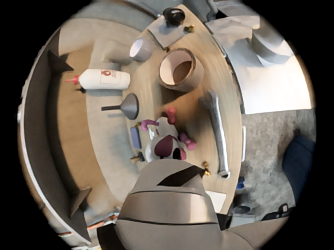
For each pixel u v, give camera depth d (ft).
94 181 0.890
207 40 0.390
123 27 1.099
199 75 0.467
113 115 1.247
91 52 0.770
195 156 0.698
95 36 0.677
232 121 0.468
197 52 0.479
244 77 0.565
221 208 0.578
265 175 1.764
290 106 0.240
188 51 0.384
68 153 0.665
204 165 0.622
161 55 0.683
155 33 0.587
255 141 2.101
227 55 0.590
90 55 0.777
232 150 0.496
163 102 0.799
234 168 0.495
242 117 2.324
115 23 0.869
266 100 0.466
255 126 2.044
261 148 1.945
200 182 0.239
